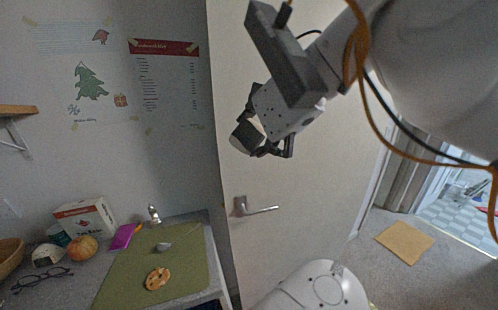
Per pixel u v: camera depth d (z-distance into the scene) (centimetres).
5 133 30.5
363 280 106.3
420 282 98.3
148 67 39.2
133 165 47.9
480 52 5.2
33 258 33.1
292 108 12.0
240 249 62.7
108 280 33.2
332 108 50.8
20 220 38.5
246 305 88.5
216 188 64.3
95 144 40.9
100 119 39.1
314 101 12.0
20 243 33.9
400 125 10.8
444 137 12.3
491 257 107.4
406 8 7.3
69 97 34.0
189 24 38.6
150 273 35.4
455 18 5.3
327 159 59.6
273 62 11.8
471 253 114.0
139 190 51.8
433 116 11.0
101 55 33.6
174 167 54.1
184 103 47.2
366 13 9.3
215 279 36.1
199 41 41.5
